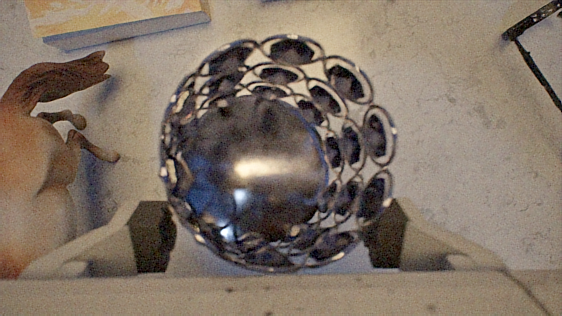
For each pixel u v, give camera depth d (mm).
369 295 69
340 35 325
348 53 326
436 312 65
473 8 326
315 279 74
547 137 335
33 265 87
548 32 329
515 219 339
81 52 320
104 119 324
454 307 67
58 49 320
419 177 335
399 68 328
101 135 325
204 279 73
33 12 278
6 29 317
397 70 328
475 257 91
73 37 293
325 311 65
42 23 279
